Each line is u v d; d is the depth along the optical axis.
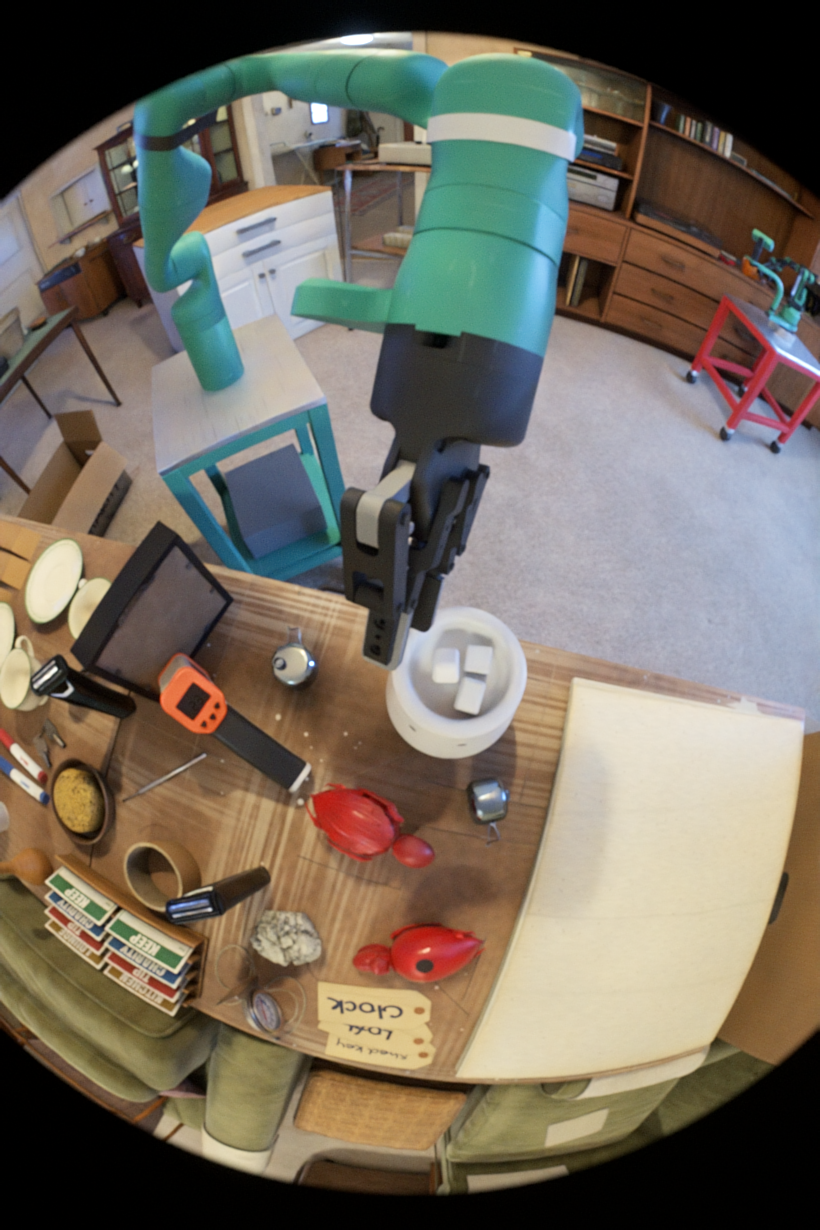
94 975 0.317
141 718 0.448
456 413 0.165
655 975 0.305
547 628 1.265
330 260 1.531
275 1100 0.331
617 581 1.318
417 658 0.344
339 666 0.472
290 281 1.504
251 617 0.493
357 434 1.541
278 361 0.722
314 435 0.747
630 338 1.852
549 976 0.322
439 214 0.126
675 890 0.347
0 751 0.418
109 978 0.333
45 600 0.500
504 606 1.291
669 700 0.428
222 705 0.377
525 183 0.108
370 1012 0.323
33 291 1.938
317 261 1.494
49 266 1.840
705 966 0.298
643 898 0.348
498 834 0.380
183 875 0.348
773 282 1.197
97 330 2.158
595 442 1.533
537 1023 0.296
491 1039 0.291
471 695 0.320
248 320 1.541
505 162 0.101
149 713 0.451
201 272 0.475
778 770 0.385
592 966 0.322
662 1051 0.246
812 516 1.449
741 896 0.330
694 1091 0.289
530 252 0.130
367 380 1.659
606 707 0.428
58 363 2.051
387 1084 0.533
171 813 0.409
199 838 0.400
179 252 0.414
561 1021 0.294
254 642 0.482
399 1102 0.485
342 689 0.463
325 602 0.498
